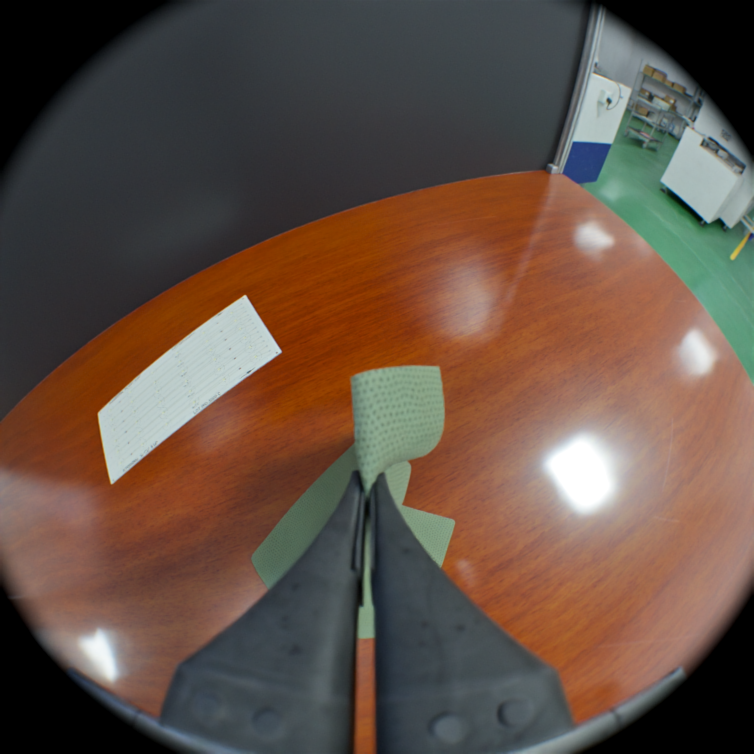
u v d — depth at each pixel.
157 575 0.208
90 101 0.118
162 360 0.320
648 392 0.258
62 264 0.238
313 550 0.058
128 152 0.196
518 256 0.356
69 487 0.248
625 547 0.193
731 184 1.093
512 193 0.430
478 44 0.226
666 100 3.331
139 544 0.222
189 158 0.246
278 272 0.368
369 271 0.355
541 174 0.470
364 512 0.080
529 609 0.184
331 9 0.154
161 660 0.162
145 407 0.292
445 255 0.361
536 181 0.454
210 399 0.291
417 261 0.358
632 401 0.256
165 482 0.253
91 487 0.249
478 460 0.248
